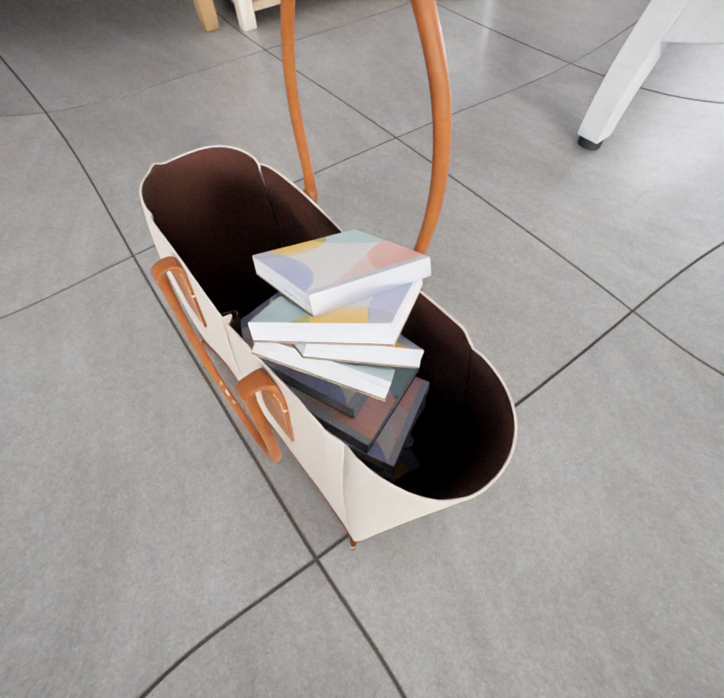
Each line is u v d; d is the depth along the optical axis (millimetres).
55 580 462
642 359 598
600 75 1045
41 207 813
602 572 453
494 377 304
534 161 857
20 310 674
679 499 493
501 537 476
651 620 433
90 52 1155
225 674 412
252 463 529
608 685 409
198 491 512
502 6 1285
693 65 1016
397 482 505
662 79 1007
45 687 422
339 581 456
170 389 588
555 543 470
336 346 295
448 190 809
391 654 417
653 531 475
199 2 1190
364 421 376
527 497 500
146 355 620
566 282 679
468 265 703
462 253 718
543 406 563
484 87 1030
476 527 483
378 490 274
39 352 627
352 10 1313
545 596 442
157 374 602
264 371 310
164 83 1079
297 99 344
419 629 429
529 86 1031
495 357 606
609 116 810
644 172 834
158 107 1012
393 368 328
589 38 1143
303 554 472
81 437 551
